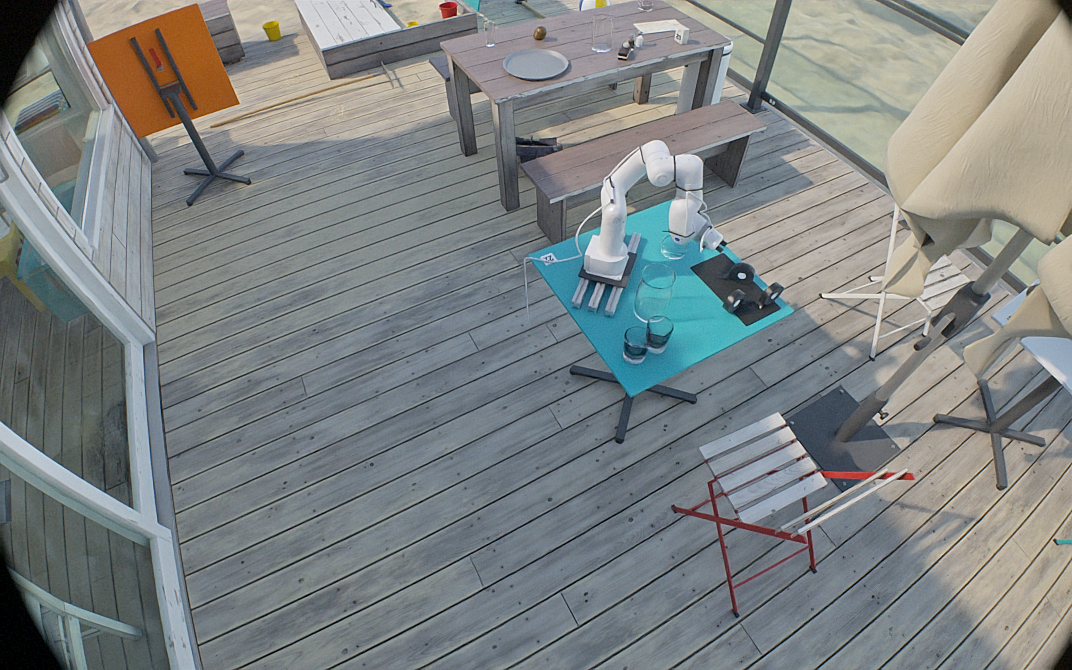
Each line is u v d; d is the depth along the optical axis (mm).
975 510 2080
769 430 1816
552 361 2546
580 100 4020
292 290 2815
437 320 2709
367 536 2034
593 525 2072
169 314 2710
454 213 3202
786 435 1805
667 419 2360
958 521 2054
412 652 1785
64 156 3155
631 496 2145
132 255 2684
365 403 2398
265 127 3825
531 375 2496
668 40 3031
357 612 1880
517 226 3134
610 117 3875
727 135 2957
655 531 2059
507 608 1884
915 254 1465
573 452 2261
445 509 2106
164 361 2523
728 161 3305
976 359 1369
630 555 2003
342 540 2034
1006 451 2244
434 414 2367
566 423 2345
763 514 1645
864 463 2218
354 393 2430
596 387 2459
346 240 3054
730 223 3165
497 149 2916
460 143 3543
